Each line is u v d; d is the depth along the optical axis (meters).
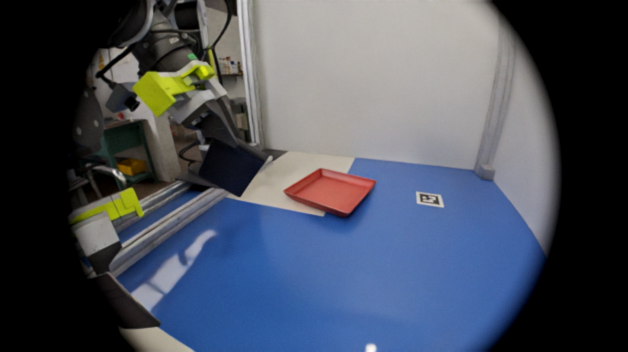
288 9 0.698
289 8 0.695
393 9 0.598
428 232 0.417
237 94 3.826
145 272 0.328
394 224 0.444
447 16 0.556
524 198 0.440
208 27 2.949
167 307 0.274
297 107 0.829
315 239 0.408
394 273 0.330
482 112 0.622
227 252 0.379
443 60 0.607
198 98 0.212
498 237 0.387
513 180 0.500
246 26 0.730
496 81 0.563
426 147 0.724
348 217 0.471
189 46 0.236
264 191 0.588
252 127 0.888
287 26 0.722
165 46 0.205
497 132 0.594
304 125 0.848
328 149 0.853
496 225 0.422
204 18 0.409
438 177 0.648
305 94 0.799
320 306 0.283
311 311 0.277
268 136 0.925
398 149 0.760
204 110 0.218
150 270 0.333
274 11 0.715
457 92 0.627
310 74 0.764
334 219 0.465
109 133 2.134
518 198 0.466
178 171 2.859
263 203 0.531
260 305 0.285
